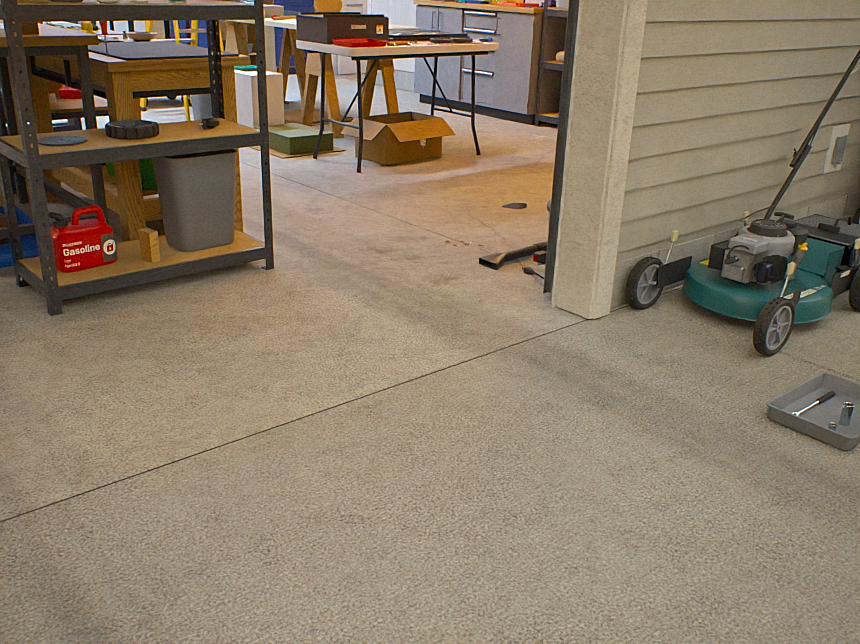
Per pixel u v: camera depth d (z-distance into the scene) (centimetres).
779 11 333.6
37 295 317.1
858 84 398.1
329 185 492.0
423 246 389.1
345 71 1001.7
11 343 277.0
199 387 252.7
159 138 312.3
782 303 279.5
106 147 295.1
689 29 300.3
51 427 228.4
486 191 491.0
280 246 382.1
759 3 323.3
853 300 324.5
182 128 332.7
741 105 337.0
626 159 294.1
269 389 253.0
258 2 313.1
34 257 326.5
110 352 273.2
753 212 334.2
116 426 230.0
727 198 354.0
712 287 311.6
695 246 348.5
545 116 698.3
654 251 330.1
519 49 694.4
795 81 360.1
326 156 567.1
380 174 522.7
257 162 542.8
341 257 370.5
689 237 343.9
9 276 334.9
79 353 271.7
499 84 720.2
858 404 255.7
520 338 294.6
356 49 489.4
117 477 207.4
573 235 308.2
